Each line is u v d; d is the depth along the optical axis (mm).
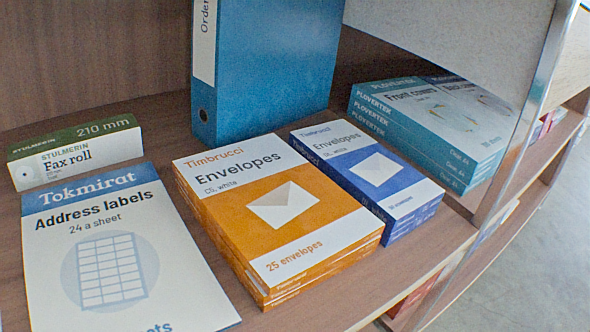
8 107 560
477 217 488
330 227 403
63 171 482
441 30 487
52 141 470
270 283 331
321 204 435
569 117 1036
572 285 1006
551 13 328
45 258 356
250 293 368
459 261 532
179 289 358
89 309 316
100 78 658
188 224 448
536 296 972
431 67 1156
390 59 1141
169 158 560
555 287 1001
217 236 403
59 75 600
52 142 468
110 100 697
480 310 939
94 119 638
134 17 632
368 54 1067
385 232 440
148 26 659
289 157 511
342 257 388
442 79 858
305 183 466
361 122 721
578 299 949
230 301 362
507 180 433
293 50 594
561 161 1247
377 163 515
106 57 642
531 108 376
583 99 1094
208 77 525
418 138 608
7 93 546
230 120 569
